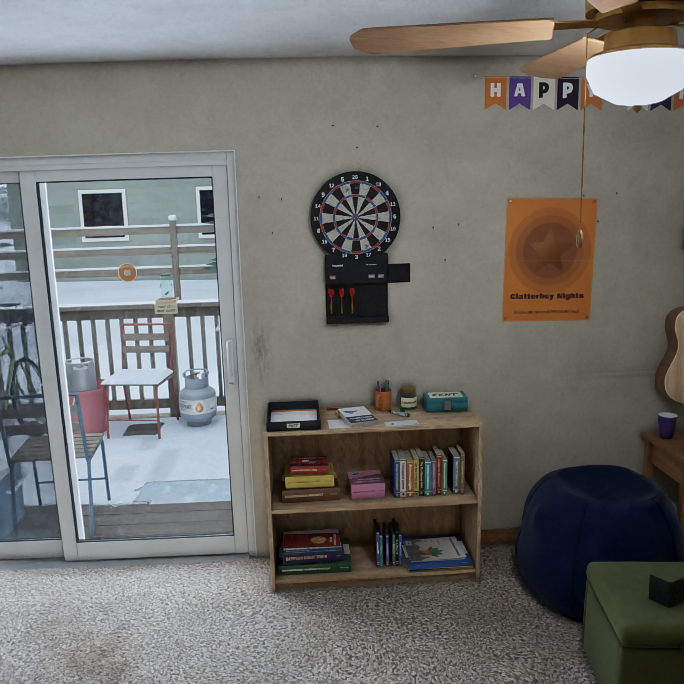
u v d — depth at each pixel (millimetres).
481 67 3101
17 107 3007
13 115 3013
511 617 2956
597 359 3425
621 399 3477
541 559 2955
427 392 3352
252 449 3404
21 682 2602
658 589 2318
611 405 3480
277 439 3395
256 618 2999
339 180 3131
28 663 2714
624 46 1419
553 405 3459
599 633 2467
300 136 3113
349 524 3514
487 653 2723
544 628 2870
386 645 2793
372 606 3069
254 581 3297
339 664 2684
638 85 1424
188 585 3273
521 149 3188
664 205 3286
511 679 2568
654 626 2212
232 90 3053
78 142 3055
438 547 3400
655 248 3327
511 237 3269
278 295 3255
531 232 3270
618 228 3295
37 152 3052
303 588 3226
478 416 3445
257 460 3417
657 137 3217
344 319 3249
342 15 2350
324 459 3269
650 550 2797
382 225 3185
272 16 2339
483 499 3541
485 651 2736
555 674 2586
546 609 3004
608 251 3315
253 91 3060
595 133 3195
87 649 2801
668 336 3313
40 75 2986
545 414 3467
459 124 3147
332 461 3437
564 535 2889
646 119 3196
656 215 3294
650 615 2263
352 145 3136
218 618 3004
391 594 3160
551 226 3270
